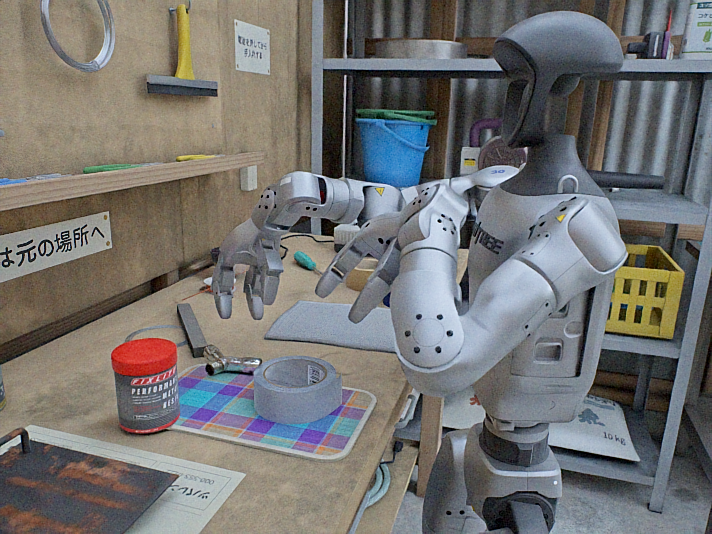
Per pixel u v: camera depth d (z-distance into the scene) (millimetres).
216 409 741
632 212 1592
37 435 679
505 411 691
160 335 983
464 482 879
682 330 2143
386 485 1590
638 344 1678
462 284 2206
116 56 986
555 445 1861
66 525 506
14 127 807
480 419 1959
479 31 2090
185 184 1276
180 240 1280
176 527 538
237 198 1512
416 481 1905
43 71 844
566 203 550
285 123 1754
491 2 2044
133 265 1133
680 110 1958
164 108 1128
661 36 1523
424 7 2125
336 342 962
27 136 830
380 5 2167
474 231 730
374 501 1532
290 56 1737
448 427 2016
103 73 961
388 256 643
